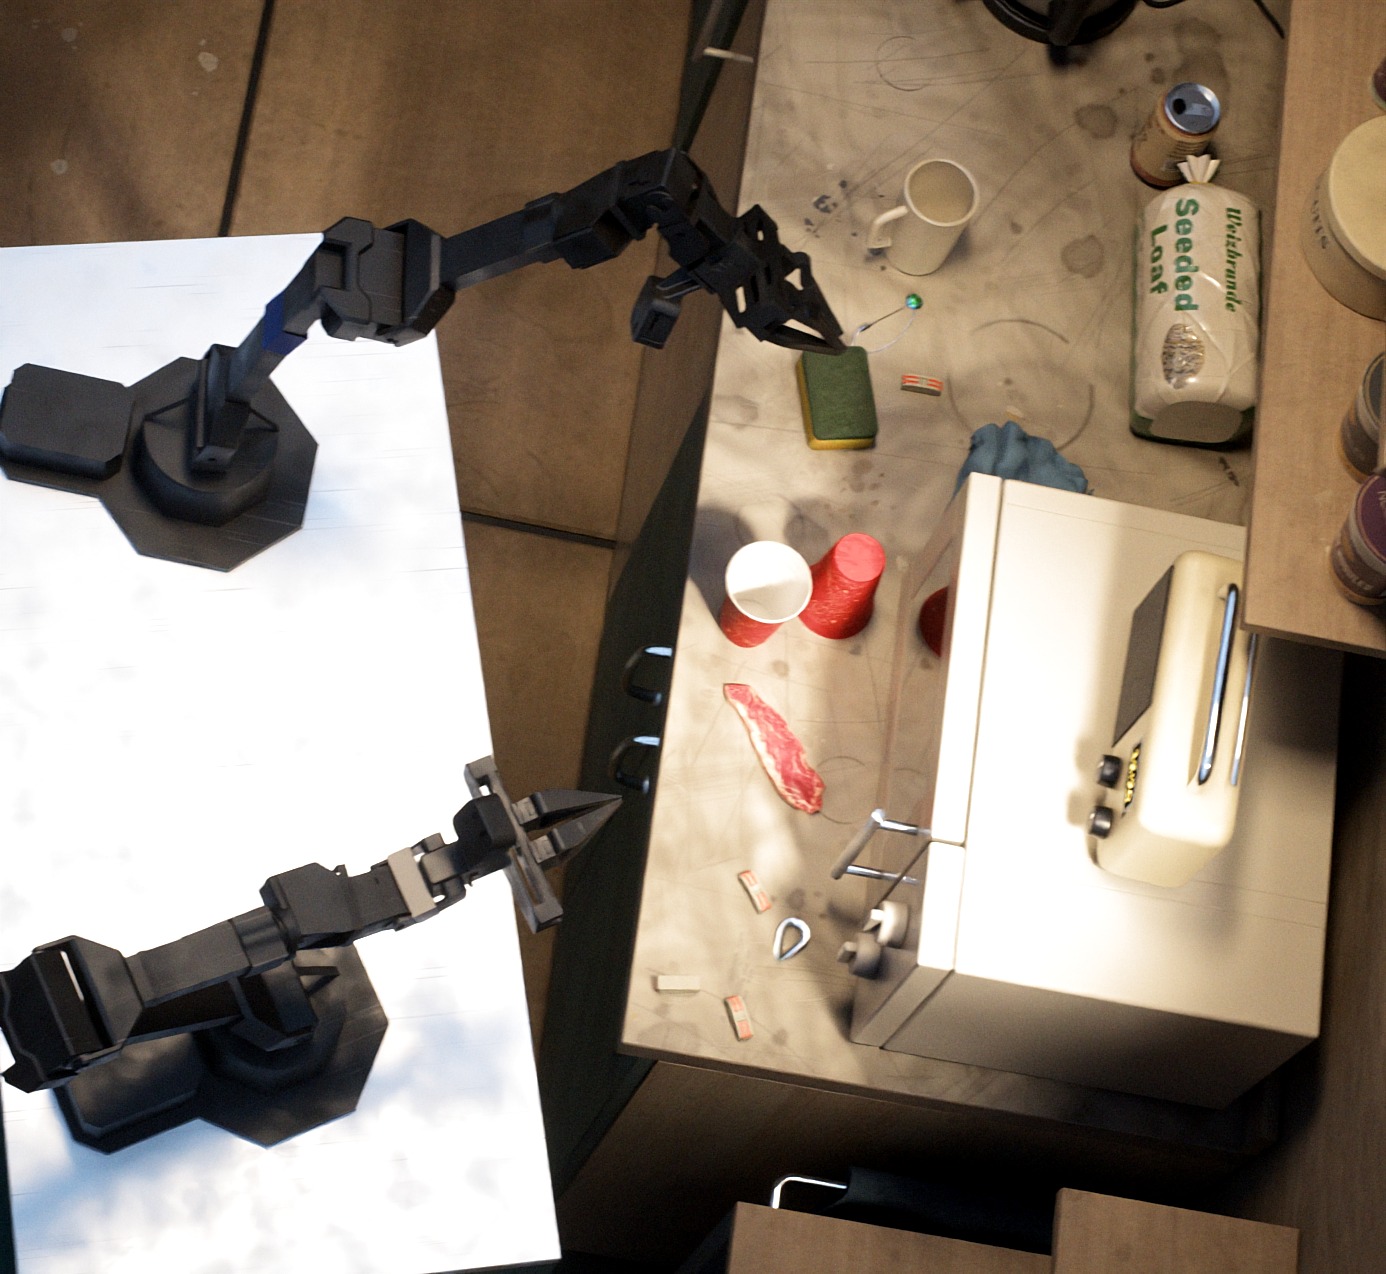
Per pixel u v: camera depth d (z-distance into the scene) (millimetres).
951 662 3242
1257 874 3225
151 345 3561
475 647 3517
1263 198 3792
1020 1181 3604
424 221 4627
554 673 4447
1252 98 3832
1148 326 3612
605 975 3727
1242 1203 3450
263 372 3292
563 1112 3855
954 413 3633
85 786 3393
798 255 3103
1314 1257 3219
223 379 3354
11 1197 3248
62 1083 2981
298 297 3187
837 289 3656
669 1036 3351
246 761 3432
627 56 4769
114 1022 2958
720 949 3389
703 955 3384
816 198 3688
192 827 3399
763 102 3715
